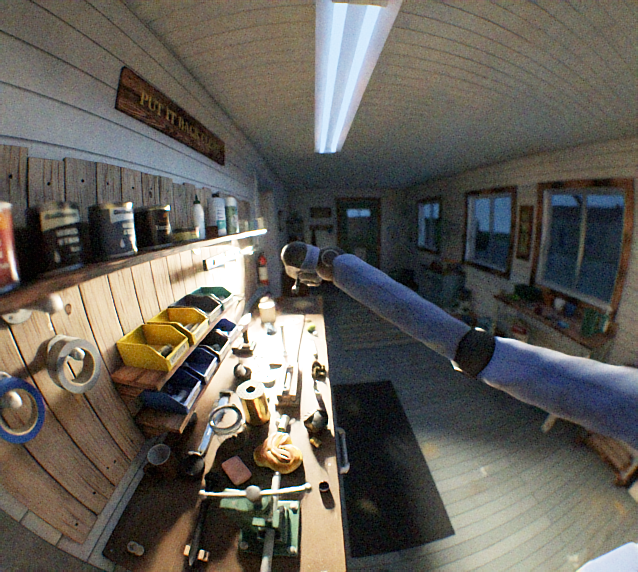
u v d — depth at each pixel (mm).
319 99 690
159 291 663
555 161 1189
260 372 991
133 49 338
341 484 1052
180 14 345
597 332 839
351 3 233
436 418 1479
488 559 365
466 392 1686
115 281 462
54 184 248
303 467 520
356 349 2654
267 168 2620
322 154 2381
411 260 5077
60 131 232
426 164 2622
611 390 115
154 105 522
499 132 1243
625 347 624
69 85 203
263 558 227
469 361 388
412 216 4755
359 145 2059
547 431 969
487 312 2488
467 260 2904
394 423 1507
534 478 688
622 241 678
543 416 1109
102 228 325
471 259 2886
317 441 596
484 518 606
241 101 1079
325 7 258
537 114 799
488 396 1561
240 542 279
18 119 120
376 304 479
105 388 374
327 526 340
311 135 1777
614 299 764
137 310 546
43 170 212
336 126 989
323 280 5560
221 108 1111
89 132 316
